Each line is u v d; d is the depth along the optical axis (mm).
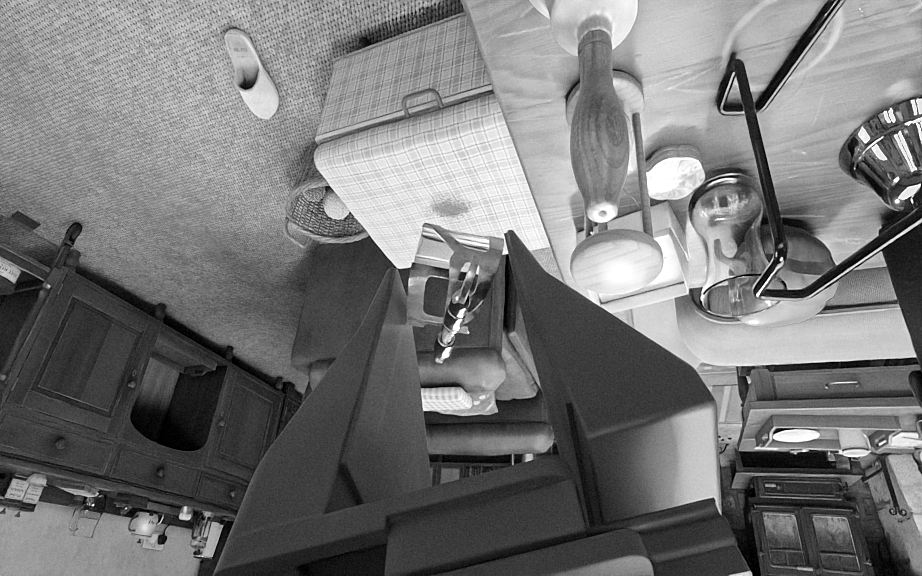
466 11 319
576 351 92
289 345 3188
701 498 81
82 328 2426
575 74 347
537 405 2169
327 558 76
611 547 61
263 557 76
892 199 350
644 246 282
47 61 1516
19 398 2163
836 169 393
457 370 1559
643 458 78
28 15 1392
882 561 3812
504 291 1731
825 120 357
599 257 293
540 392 2194
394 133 1063
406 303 152
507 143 1014
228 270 2467
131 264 2518
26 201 2148
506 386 2075
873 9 292
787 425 1970
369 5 1265
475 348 1571
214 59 1447
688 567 64
